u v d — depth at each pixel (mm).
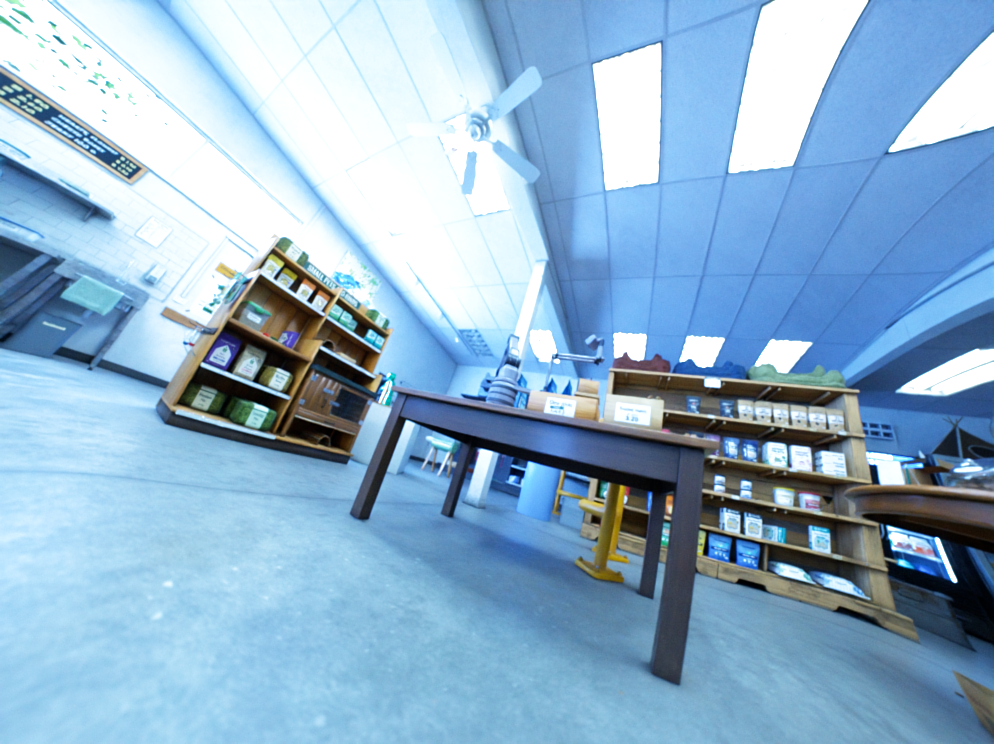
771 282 3097
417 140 3152
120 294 2203
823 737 534
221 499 903
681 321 4170
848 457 2155
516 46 2131
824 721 583
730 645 895
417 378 7083
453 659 544
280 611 507
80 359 2345
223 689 316
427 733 354
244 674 346
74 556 421
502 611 825
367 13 2175
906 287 2474
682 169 2519
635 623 958
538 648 668
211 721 280
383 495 1966
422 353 7164
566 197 3196
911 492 792
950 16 1381
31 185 2055
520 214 3317
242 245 3564
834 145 1890
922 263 2261
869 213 2136
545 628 784
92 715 261
